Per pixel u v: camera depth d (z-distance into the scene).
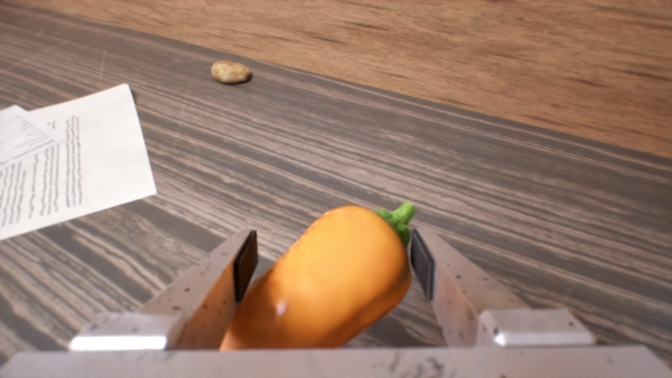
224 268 0.124
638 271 0.282
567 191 0.347
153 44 0.604
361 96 0.479
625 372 0.067
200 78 0.516
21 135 0.412
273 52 0.541
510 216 0.324
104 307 0.260
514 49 0.393
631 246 0.300
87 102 0.462
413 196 0.342
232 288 0.132
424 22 0.420
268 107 0.459
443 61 0.435
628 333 0.246
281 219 0.321
